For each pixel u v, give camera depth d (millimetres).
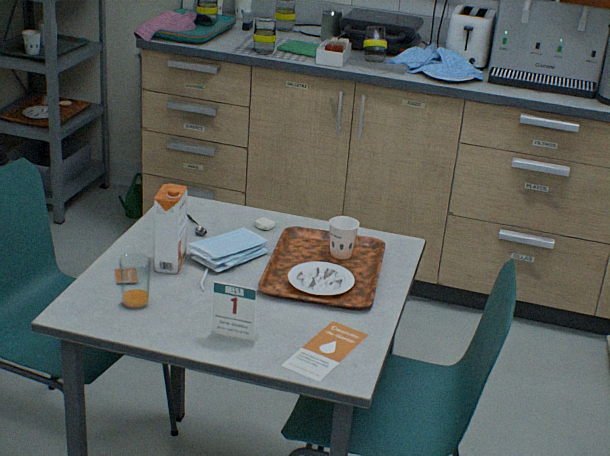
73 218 4047
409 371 2388
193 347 1901
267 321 2014
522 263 3390
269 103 3415
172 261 2156
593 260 3307
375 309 2095
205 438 2774
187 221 2432
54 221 3983
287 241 2357
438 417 2215
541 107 3111
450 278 3499
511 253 3386
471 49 3345
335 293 2104
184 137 3576
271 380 1831
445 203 3379
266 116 3440
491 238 3385
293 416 2199
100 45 4033
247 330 1924
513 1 3230
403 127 3305
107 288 2089
